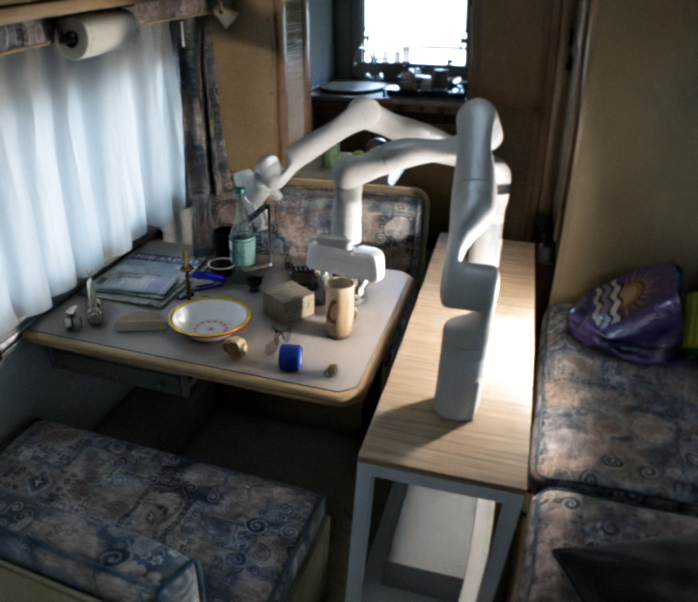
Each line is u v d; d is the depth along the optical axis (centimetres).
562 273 222.2
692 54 170.2
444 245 208.3
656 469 145.0
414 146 141.3
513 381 140.4
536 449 161.4
